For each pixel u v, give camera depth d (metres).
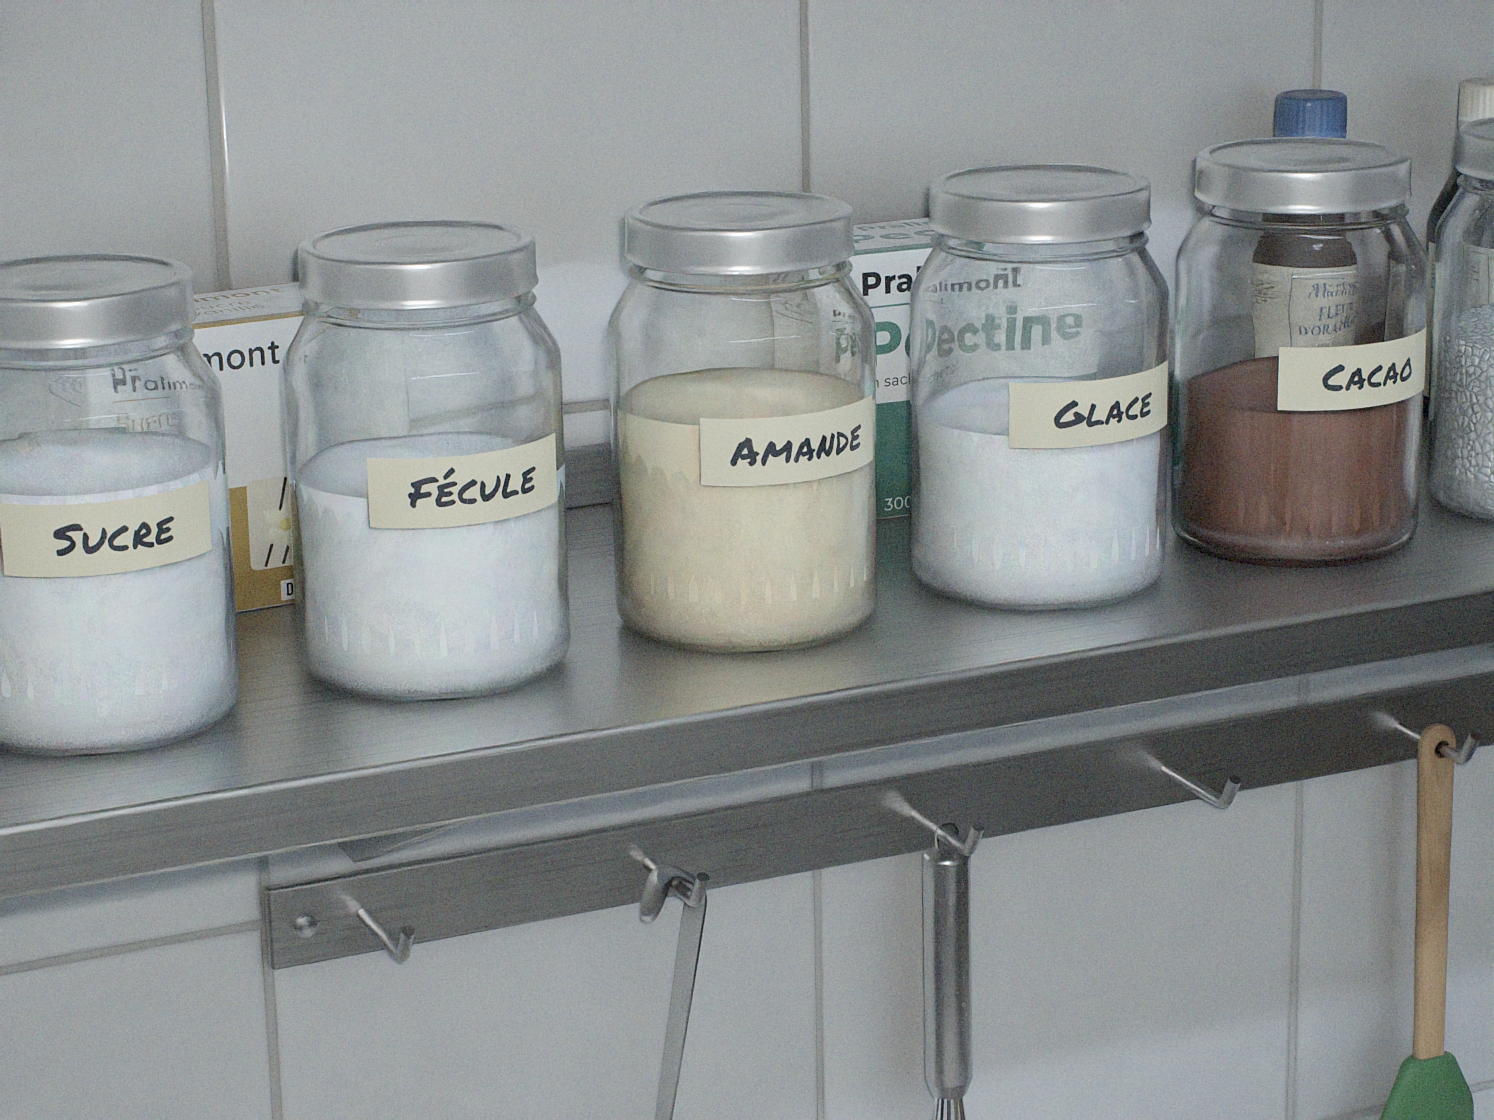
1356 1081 1.669
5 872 1.070
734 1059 1.519
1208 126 1.502
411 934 1.362
